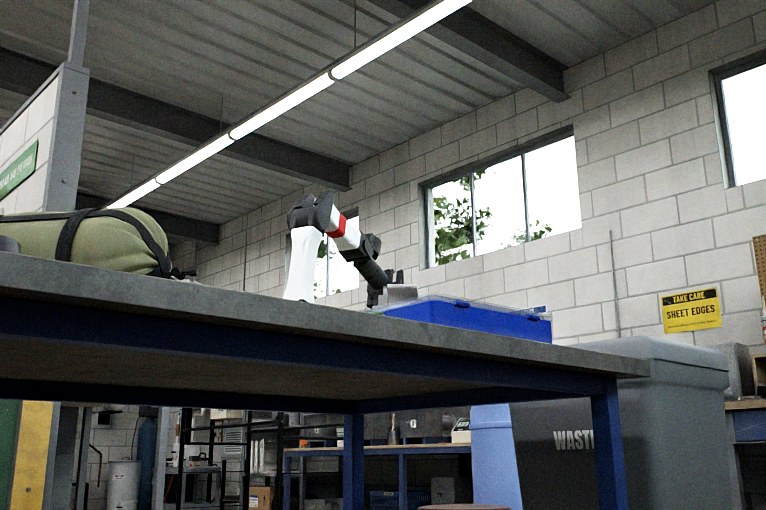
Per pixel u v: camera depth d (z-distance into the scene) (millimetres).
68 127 3059
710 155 4541
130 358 1290
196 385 1744
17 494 2645
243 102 5979
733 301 4280
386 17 4875
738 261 4300
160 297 868
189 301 893
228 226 8861
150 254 1215
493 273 5661
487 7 4741
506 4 4711
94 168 7303
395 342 1144
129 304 854
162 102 5927
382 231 6725
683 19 4845
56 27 4914
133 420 9095
